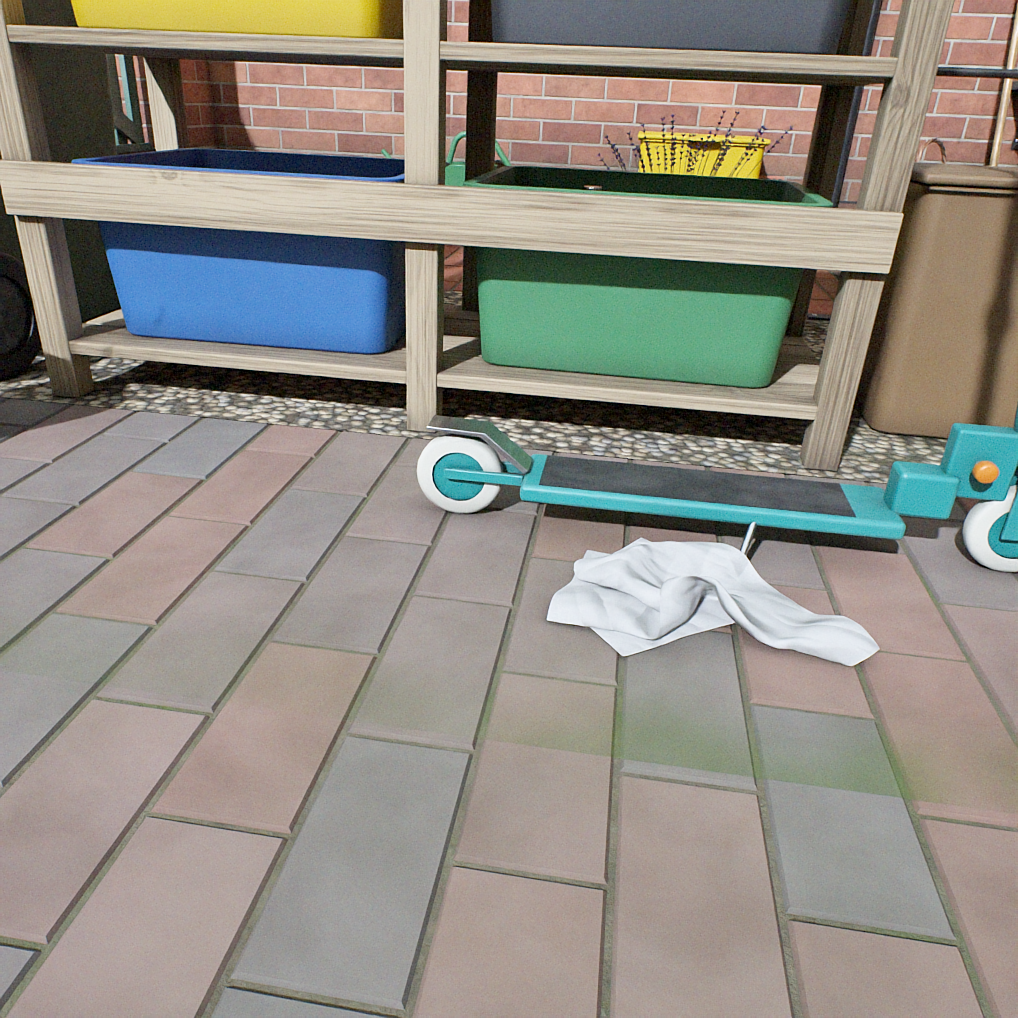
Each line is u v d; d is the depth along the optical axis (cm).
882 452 121.1
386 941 47.9
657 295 111.5
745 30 97.2
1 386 131.2
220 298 121.9
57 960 46.0
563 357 118.3
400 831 55.1
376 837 54.6
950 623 81.1
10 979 44.9
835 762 62.7
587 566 83.2
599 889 52.0
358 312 120.0
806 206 101.8
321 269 117.5
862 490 92.4
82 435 114.3
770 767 61.9
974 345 119.4
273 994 45.1
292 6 103.8
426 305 112.2
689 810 57.8
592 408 133.4
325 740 62.6
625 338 115.3
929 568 90.3
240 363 120.6
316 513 96.1
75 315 124.4
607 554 90.0
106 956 46.4
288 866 52.3
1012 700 70.3
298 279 118.7
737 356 113.8
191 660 70.6
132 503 96.5
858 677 72.5
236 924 48.5
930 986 46.8
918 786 60.8
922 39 90.5
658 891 51.7
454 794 58.2
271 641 74.0
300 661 71.1
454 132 313.3
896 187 97.2
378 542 90.5
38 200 112.5
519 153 312.9
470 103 136.4
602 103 301.2
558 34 100.8
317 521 94.4
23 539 87.9
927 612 82.2
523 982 46.0
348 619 77.1
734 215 99.8
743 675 72.4
